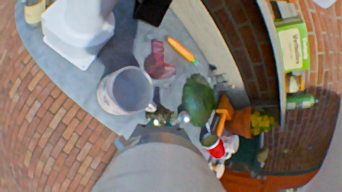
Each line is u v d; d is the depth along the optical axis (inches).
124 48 12.58
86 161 34.23
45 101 28.19
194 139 18.76
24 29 5.35
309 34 10.32
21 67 21.97
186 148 2.75
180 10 17.80
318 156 22.33
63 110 31.98
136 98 12.16
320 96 14.86
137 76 10.66
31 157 20.83
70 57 8.70
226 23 18.74
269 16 8.79
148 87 10.31
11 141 14.91
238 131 23.42
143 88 11.04
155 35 15.59
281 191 32.71
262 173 47.83
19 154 16.65
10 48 16.36
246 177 53.19
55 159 27.26
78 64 9.26
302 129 24.96
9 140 13.93
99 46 8.76
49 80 29.50
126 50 12.72
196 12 16.95
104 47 11.13
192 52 20.63
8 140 13.31
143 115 13.38
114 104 8.07
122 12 12.59
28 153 20.32
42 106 27.33
